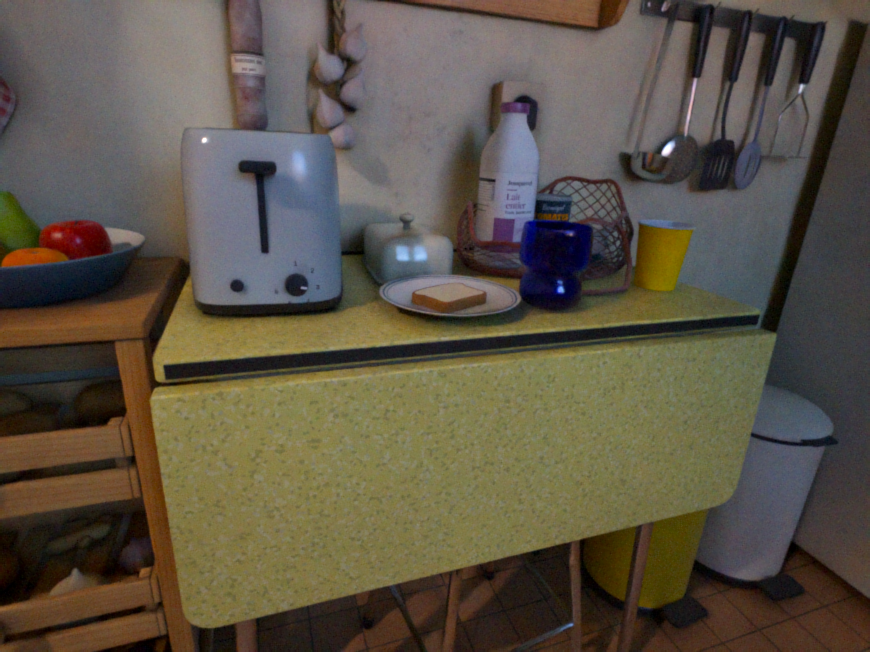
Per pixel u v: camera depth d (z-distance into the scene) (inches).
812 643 40.96
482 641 39.79
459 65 33.10
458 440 20.95
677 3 35.23
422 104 33.18
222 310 20.86
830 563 45.99
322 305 22.01
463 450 21.19
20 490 21.70
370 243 29.27
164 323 32.58
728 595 45.07
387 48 31.35
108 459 23.86
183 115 29.06
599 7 34.11
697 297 27.82
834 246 43.76
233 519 18.68
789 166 45.38
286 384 17.76
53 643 24.66
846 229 42.77
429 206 35.70
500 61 33.88
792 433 40.44
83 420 29.16
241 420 17.61
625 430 23.99
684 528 39.41
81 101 27.32
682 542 39.94
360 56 29.00
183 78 28.46
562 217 32.33
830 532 45.79
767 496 42.46
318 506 19.71
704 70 39.19
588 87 36.55
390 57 31.58
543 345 22.04
